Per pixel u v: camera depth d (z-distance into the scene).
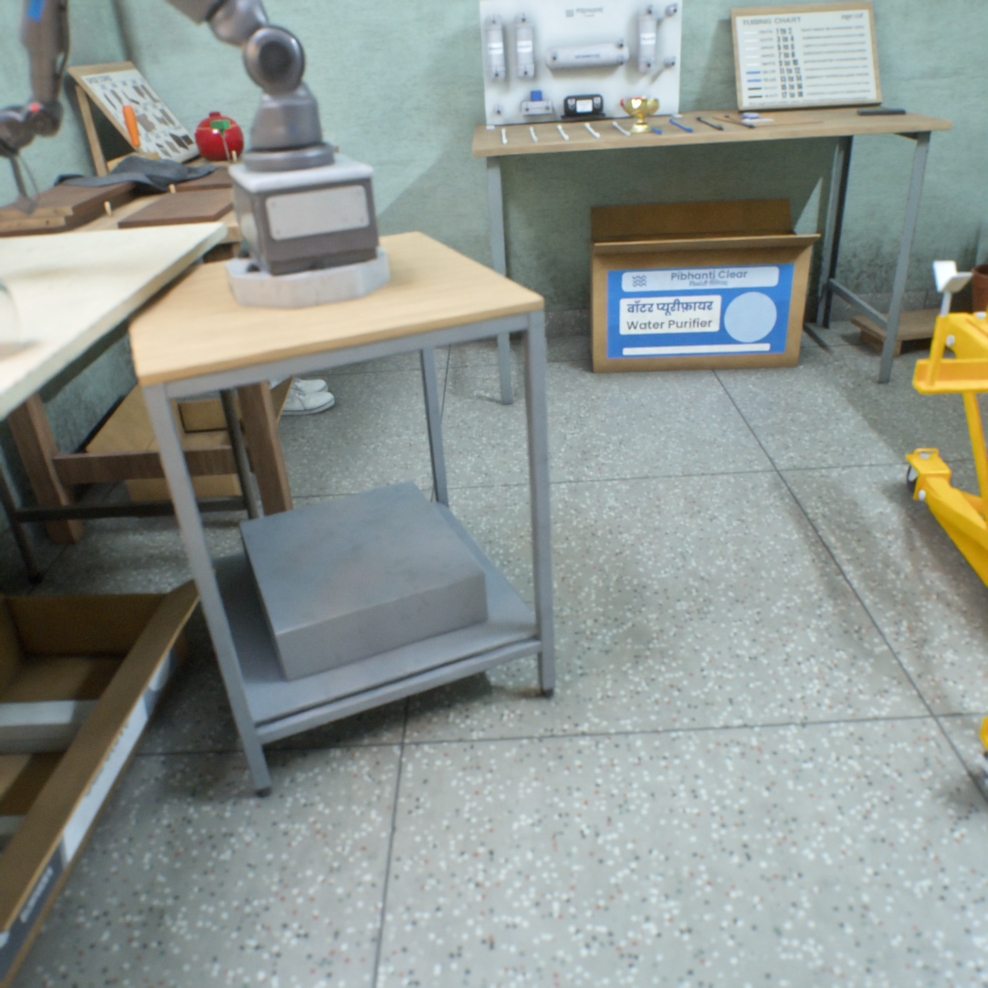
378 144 2.896
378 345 1.101
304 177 1.129
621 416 2.557
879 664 1.538
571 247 3.072
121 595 1.617
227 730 1.492
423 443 2.475
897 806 1.264
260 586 1.433
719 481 2.171
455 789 1.347
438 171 2.941
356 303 1.200
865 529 1.933
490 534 2.013
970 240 3.063
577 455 2.348
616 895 1.165
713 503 2.076
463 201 2.991
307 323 1.131
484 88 2.813
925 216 3.022
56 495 2.016
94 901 1.203
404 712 1.506
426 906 1.168
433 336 1.127
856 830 1.232
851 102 2.624
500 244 2.443
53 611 1.634
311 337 1.077
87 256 1.425
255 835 1.290
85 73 2.346
